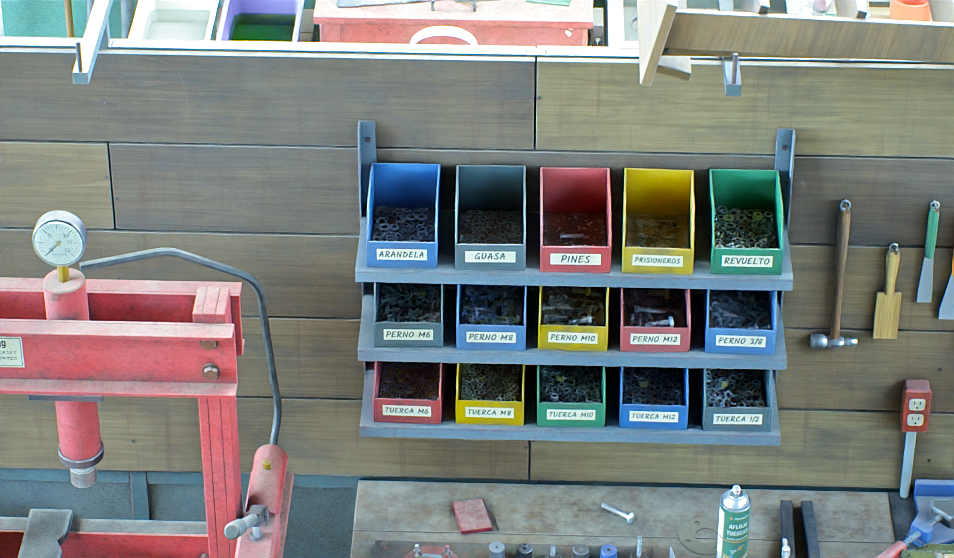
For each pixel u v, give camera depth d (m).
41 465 5.745
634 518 5.607
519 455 5.685
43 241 5.002
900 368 5.525
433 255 5.155
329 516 5.832
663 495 5.689
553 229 5.264
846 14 4.988
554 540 5.566
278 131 5.262
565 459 5.686
